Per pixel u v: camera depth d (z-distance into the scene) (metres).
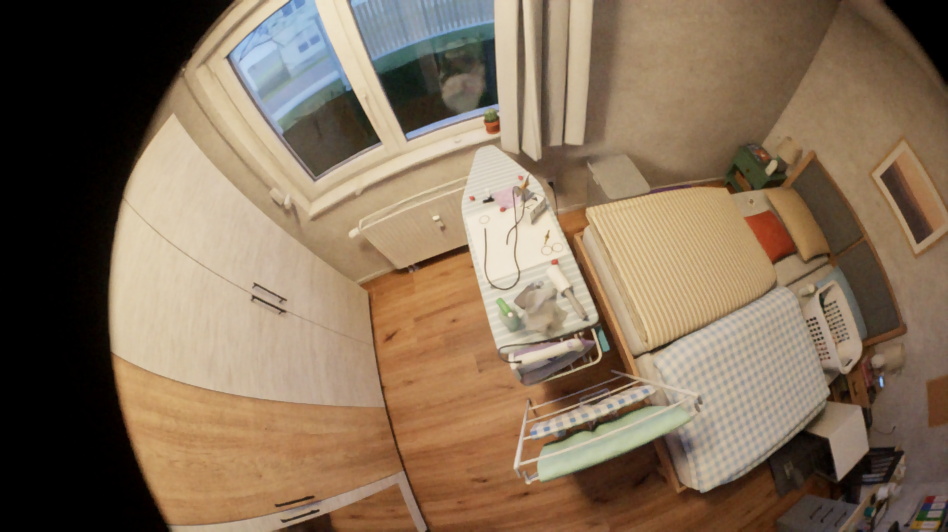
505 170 1.226
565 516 1.477
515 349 0.962
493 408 1.711
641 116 1.431
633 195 1.556
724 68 1.083
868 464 0.979
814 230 1.475
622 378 1.779
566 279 0.995
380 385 1.731
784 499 1.404
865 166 0.954
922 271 0.684
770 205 1.684
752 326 1.219
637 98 1.286
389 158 1.220
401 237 1.583
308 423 0.862
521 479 1.561
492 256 1.071
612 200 1.555
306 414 0.873
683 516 1.448
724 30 0.799
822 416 1.433
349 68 0.632
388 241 1.562
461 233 1.806
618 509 1.489
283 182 0.888
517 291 1.027
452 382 1.759
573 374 1.788
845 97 0.796
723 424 1.085
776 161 1.602
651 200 1.511
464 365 1.798
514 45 0.740
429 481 1.527
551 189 1.885
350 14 0.399
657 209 1.466
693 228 1.436
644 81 1.169
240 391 0.522
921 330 0.741
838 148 1.131
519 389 1.754
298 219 1.126
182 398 0.213
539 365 0.882
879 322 1.151
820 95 1.011
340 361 1.301
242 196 0.628
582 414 0.973
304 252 1.160
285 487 0.545
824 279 1.403
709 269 1.356
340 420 1.108
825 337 1.143
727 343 1.190
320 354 1.135
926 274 0.646
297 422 0.793
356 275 1.875
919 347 0.761
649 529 1.428
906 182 0.620
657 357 1.234
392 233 1.514
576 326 0.987
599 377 1.782
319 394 1.022
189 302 0.326
